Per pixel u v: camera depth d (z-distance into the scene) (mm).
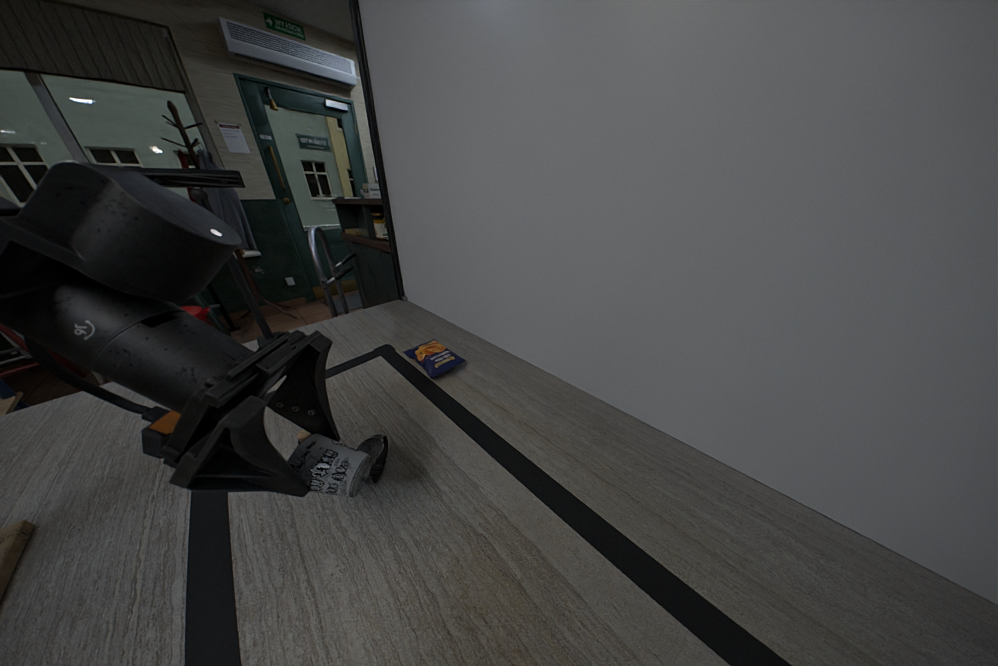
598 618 229
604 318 429
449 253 676
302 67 2042
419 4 460
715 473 357
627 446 400
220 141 1958
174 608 225
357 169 2765
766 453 327
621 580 253
